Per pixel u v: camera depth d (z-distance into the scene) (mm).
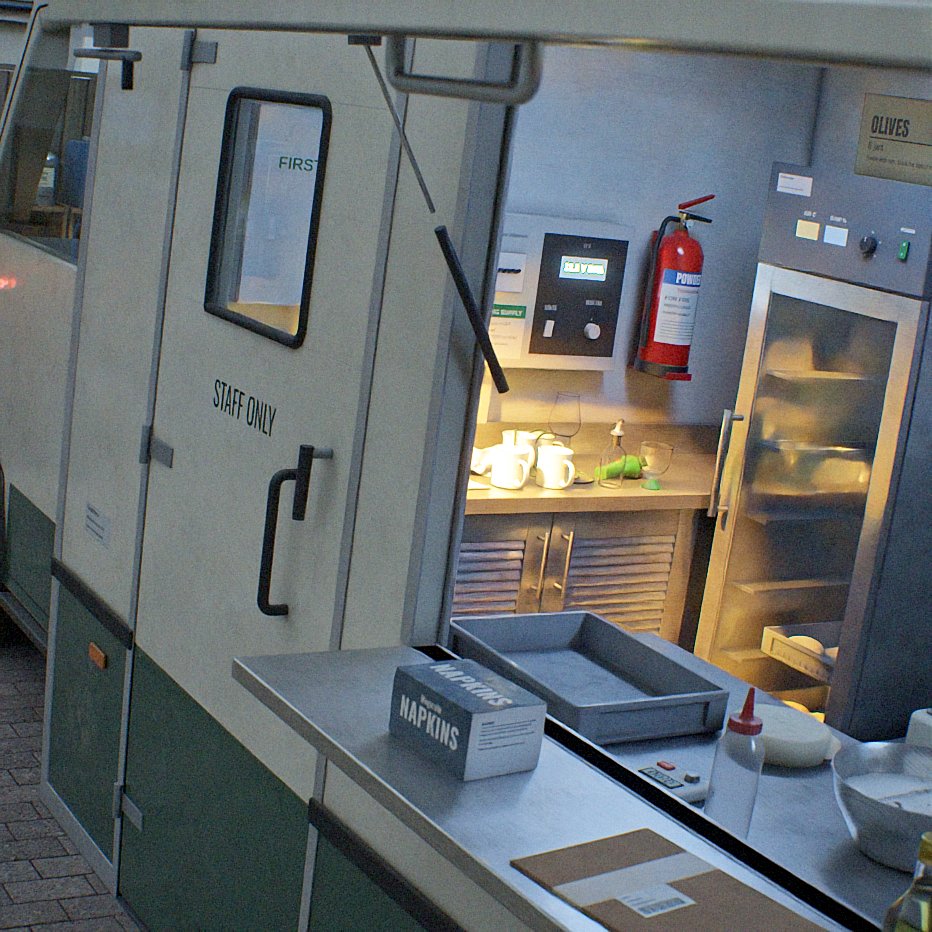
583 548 4080
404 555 2438
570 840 1807
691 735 2459
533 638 2741
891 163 3915
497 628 2697
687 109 4436
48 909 3409
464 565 3889
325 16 1278
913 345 3636
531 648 2743
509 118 2284
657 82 4358
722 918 1648
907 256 3642
